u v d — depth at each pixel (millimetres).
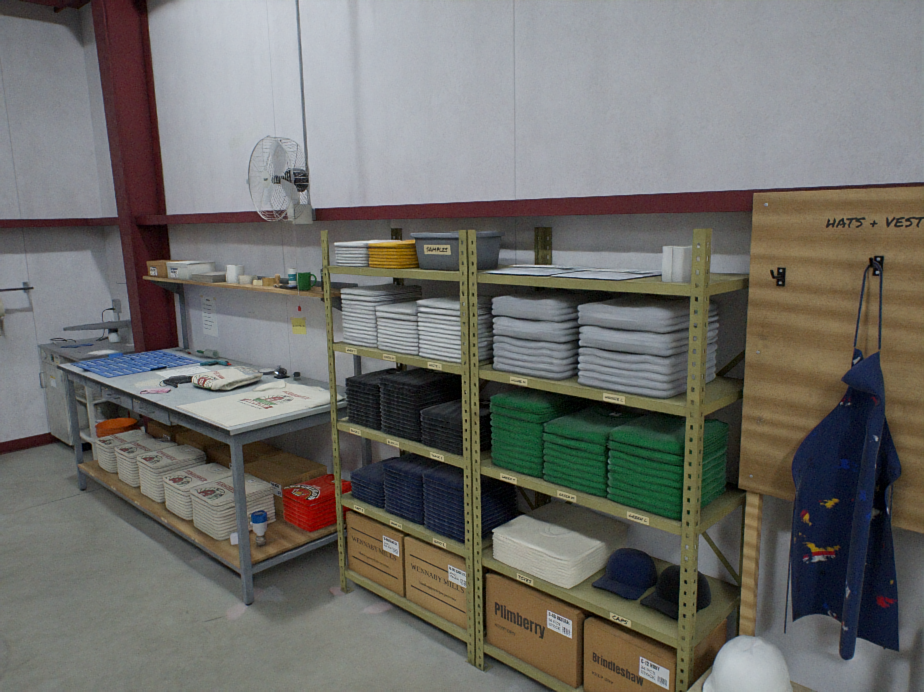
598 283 2265
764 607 2521
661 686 2345
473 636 2924
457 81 3160
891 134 2047
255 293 4625
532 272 2472
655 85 2521
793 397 2132
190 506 3960
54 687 2870
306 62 3897
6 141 5660
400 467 3182
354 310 3228
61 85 5895
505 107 2996
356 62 3611
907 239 1870
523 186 2991
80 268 6155
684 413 2122
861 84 2081
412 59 3333
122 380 4316
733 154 2367
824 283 2026
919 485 1933
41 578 3762
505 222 3087
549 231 2921
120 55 5076
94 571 3826
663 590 2441
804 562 2170
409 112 3398
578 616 2563
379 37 3467
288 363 4471
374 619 3309
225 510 3695
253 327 4706
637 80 2566
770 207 2099
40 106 5803
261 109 4268
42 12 5740
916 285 1871
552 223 2915
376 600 3474
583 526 2824
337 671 2933
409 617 3319
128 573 3796
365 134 3643
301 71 3578
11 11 5588
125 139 5163
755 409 2218
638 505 2308
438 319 2852
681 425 2384
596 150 2724
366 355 3154
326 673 2921
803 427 2124
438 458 2918
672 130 2502
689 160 2475
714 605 2442
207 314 5129
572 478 2488
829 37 2121
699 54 2397
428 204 3115
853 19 2071
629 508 2326
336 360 4107
